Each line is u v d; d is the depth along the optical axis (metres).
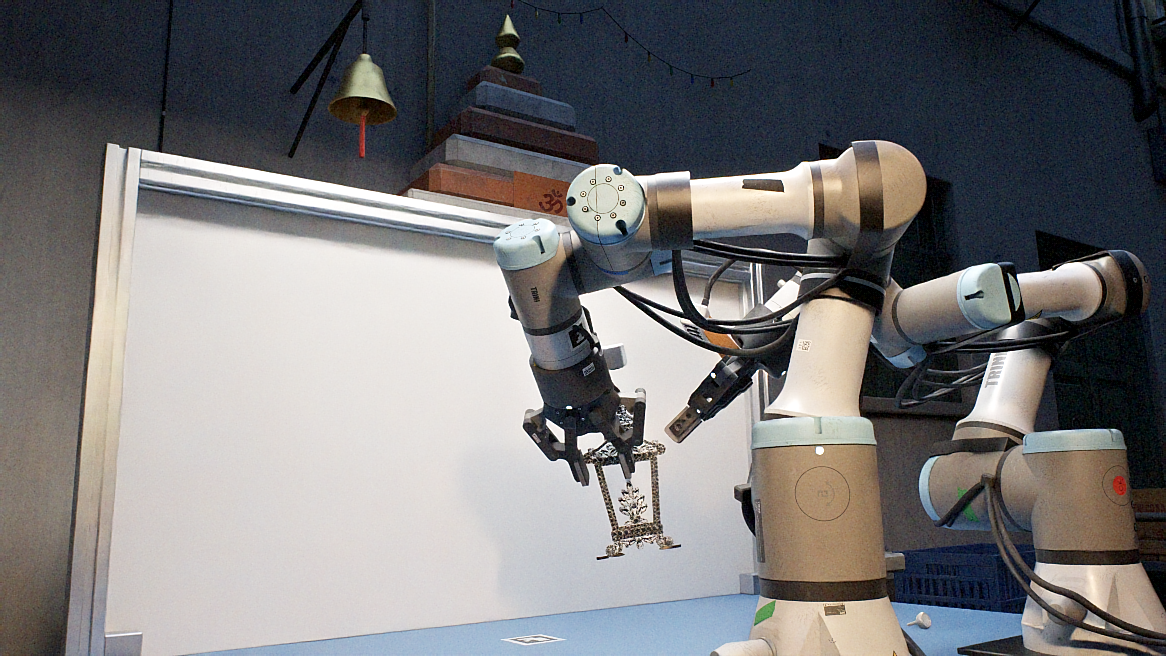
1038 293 0.895
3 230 1.667
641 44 2.701
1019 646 0.855
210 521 1.124
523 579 1.364
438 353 1.346
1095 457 0.824
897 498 3.029
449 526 1.309
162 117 1.858
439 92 2.265
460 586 1.303
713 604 1.461
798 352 0.772
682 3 2.836
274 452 1.183
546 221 0.829
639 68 2.679
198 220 1.177
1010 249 3.728
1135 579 0.803
